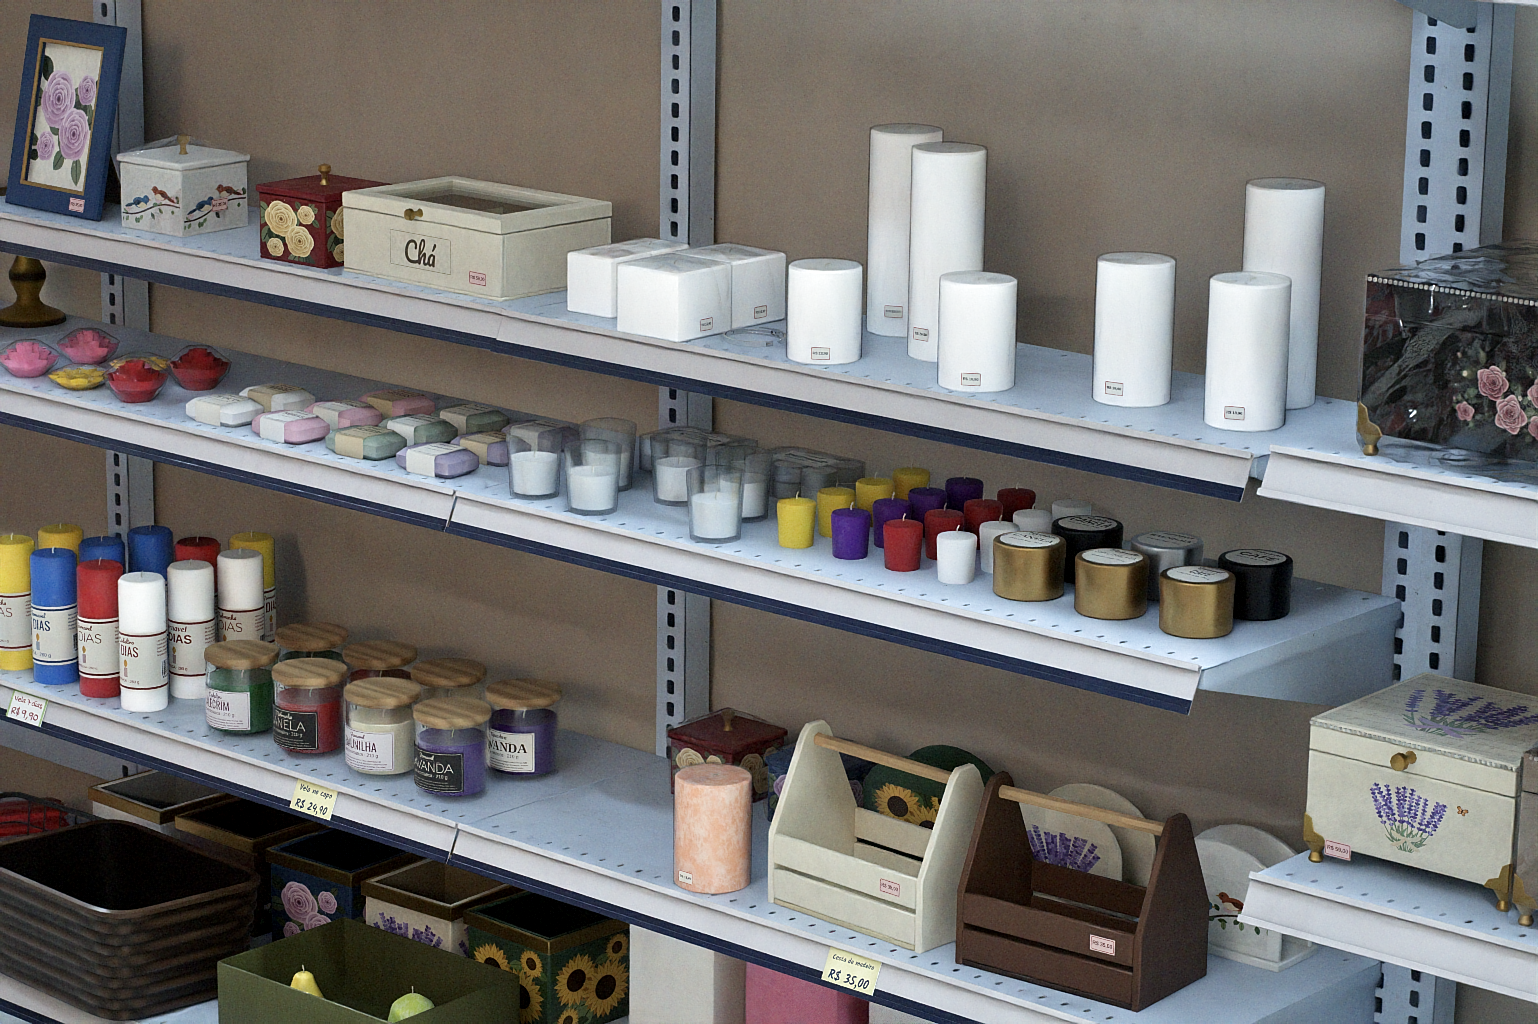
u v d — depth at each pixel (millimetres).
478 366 4336
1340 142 3531
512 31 4209
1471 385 3105
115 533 4739
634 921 3763
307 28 4426
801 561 3614
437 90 4302
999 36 3769
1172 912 3479
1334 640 3433
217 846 4489
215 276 4133
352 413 4104
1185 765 3774
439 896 4409
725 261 3780
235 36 4510
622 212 4147
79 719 4317
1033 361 3663
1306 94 3546
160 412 4197
